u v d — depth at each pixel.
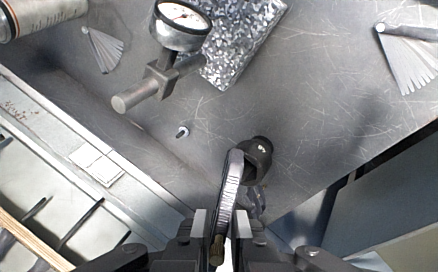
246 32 0.273
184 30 0.194
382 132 0.342
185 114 0.465
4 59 0.402
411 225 0.418
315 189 0.486
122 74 0.434
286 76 0.337
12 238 0.337
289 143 0.431
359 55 0.273
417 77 0.259
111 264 0.077
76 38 0.393
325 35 0.270
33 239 0.340
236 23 0.267
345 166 0.418
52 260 0.349
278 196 0.542
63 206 0.431
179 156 0.566
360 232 0.545
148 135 0.545
